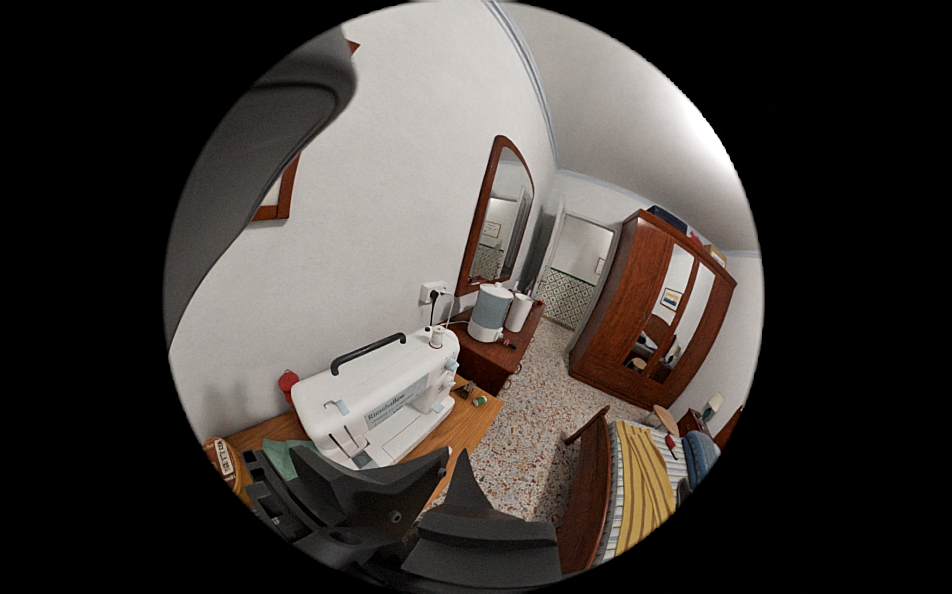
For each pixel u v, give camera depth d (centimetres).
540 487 63.7
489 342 80.2
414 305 67.7
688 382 79.0
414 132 33.3
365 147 26.4
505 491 62.9
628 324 139.0
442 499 54.8
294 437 22.0
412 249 55.1
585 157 130.0
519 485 66.8
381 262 46.9
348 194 29.9
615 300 145.4
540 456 88.8
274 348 24.8
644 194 120.5
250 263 16.3
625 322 141.0
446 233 66.0
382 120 24.7
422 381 30.5
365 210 35.6
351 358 24.1
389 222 43.3
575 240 293.4
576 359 192.3
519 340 87.8
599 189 169.3
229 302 13.0
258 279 18.8
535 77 47.6
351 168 27.0
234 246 11.9
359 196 32.4
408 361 30.9
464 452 7.3
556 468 77.1
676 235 83.9
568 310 328.6
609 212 170.9
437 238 63.0
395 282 54.7
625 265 133.7
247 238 14.1
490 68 30.4
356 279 41.8
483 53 22.1
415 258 58.0
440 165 47.1
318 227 27.5
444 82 26.6
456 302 96.9
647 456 32.5
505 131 63.7
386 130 27.3
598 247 269.8
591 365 170.0
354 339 47.8
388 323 58.9
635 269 126.1
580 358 179.1
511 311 94.1
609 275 183.3
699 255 66.2
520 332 96.4
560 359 222.3
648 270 116.5
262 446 12.5
